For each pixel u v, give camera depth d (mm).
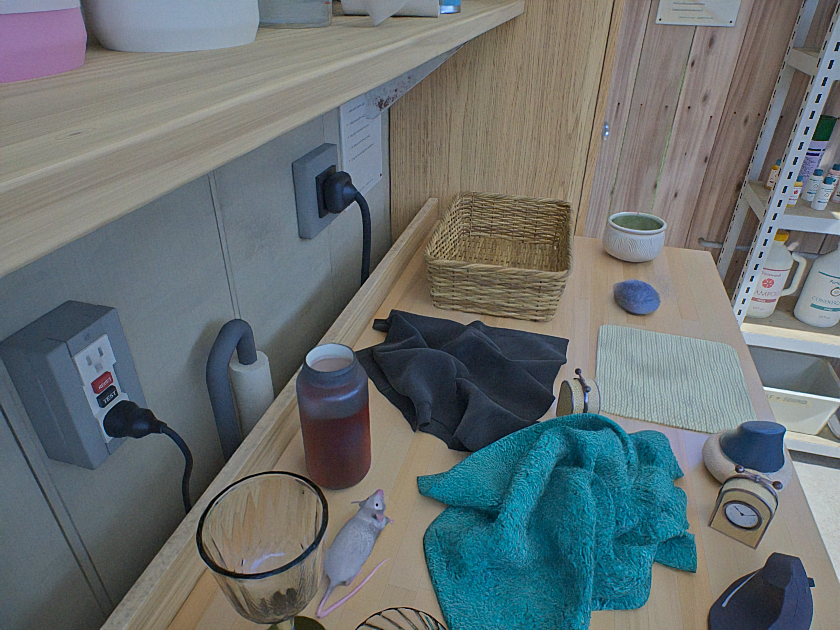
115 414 469
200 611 491
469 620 483
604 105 1079
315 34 420
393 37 411
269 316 824
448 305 922
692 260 1110
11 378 432
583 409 656
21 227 135
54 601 511
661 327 898
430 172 1238
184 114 189
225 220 680
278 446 642
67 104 198
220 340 632
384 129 1192
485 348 758
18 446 451
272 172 770
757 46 1623
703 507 596
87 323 443
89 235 487
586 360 818
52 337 426
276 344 860
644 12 1653
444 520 569
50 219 142
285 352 894
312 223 864
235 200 694
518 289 869
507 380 743
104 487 551
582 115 1097
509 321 906
